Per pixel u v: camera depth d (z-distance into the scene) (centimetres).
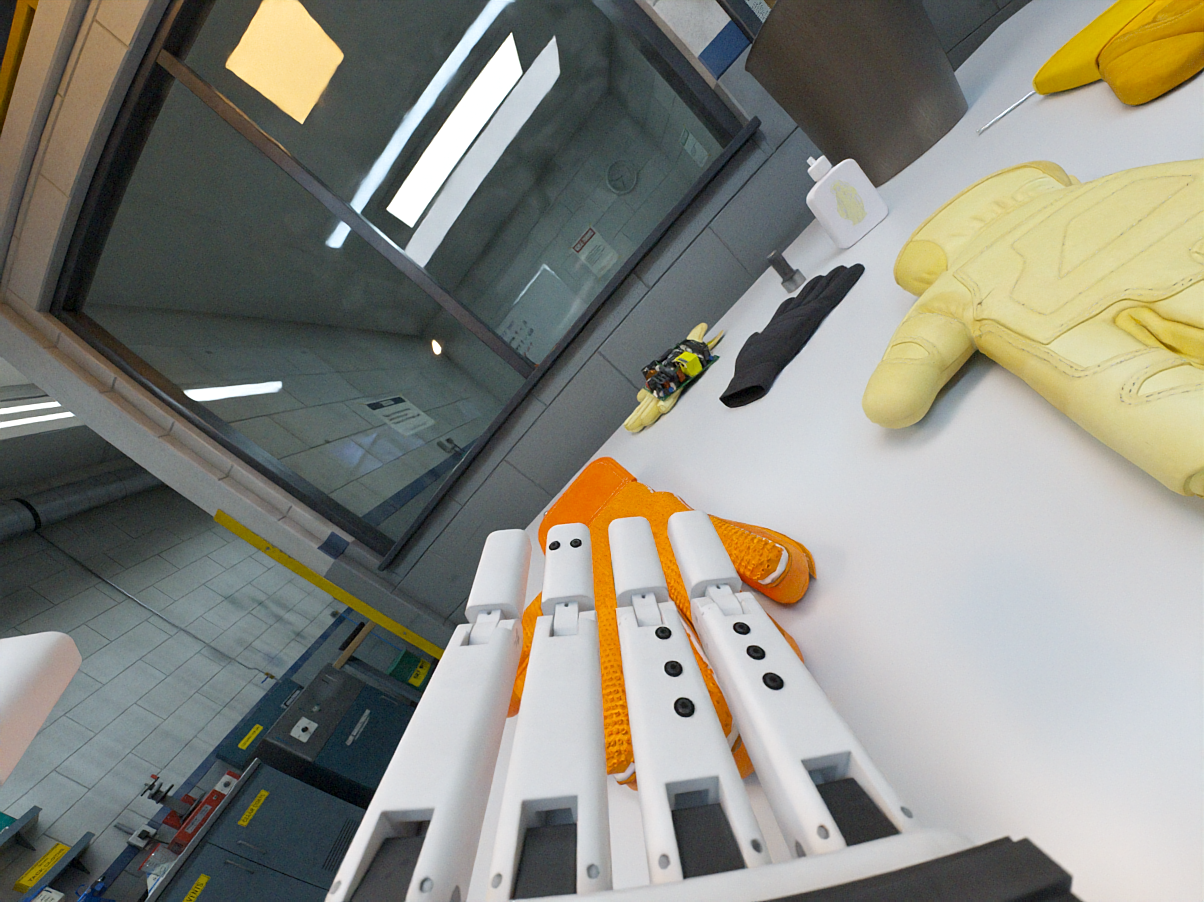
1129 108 18.2
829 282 37.6
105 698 172.7
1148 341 9.4
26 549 185.0
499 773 25.2
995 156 28.3
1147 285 9.7
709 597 8.2
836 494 18.7
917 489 15.2
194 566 257.7
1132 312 10.0
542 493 105.5
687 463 37.4
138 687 187.4
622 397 96.6
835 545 16.7
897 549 14.2
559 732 5.1
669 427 51.3
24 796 127.2
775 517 21.4
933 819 8.3
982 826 7.5
